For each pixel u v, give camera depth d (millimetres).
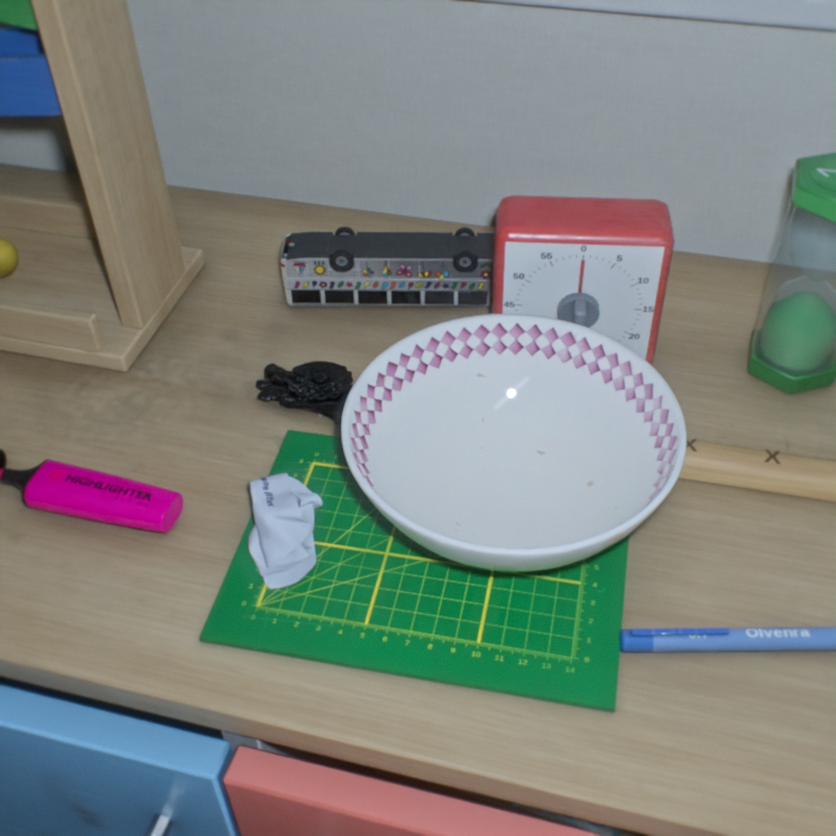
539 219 516
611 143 635
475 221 700
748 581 468
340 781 424
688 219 656
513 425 510
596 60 602
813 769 402
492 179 674
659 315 540
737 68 583
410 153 677
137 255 572
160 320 612
